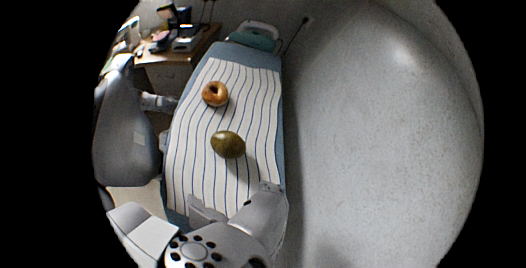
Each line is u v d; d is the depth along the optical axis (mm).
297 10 618
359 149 269
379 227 166
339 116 343
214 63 390
